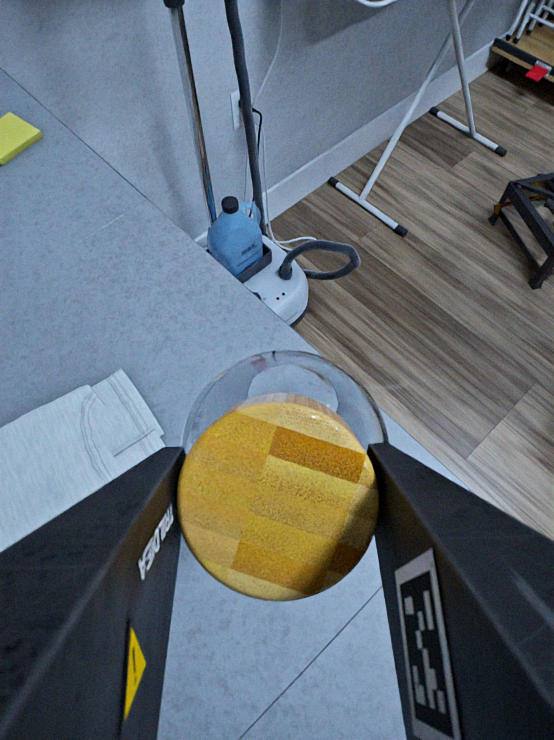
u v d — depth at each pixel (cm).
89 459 48.0
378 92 178.2
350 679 40.1
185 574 44.1
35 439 48.9
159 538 9.4
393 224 178.6
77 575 6.2
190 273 59.5
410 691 8.3
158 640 9.1
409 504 8.4
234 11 92.0
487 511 7.9
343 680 40.1
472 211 183.9
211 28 113.7
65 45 94.0
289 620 42.3
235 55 100.4
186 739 38.4
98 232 62.8
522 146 199.9
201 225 159.8
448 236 178.5
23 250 61.7
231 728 38.7
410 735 8.4
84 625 5.6
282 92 144.4
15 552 6.8
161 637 9.3
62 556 6.7
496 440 143.3
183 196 145.1
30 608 5.5
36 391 52.7
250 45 124.8
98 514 8.1
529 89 217.1
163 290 58.4
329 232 180.4
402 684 8.9
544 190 161.4
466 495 8.6
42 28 89.1
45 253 61.4
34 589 5.9
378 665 40.6
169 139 127.4
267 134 152.3
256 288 142.6
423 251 175.6
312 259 174.9
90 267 60.2
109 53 101.1
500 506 134.7
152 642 8.7
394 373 153.9
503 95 215.2
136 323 56.4
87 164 68.6
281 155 164.1
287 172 172.8
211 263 60.1
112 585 6.6
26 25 86.9
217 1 110.0
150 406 51.7
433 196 187.7
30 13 86.1
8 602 5.6
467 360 155.4
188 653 41.2
